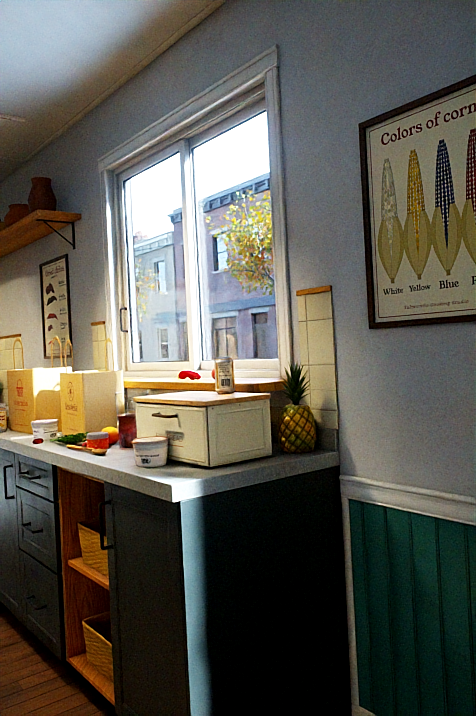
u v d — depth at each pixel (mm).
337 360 2002
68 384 2701
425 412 1741
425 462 1747
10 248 4366
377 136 1837
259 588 1785
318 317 2052
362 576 1937
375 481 1877
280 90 2170
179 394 2117
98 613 2441
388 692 1871
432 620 1736
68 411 2716
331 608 1960
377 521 1881
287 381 2123
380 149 1830
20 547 2706
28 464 2588
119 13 2448
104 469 1938
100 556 2189
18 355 4497
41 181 3613
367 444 1914
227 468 1800
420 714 1782
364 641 1940
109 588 1999
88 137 3435
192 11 2460
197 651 1649
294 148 2125
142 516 1811
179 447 1902
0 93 3124
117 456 2113
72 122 3545
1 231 3902
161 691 1759
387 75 1802
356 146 1905
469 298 1618
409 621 1799
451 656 1691
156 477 1721
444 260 1673
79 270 3598
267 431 1941
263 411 1932
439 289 1688
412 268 1756
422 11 1701
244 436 1881
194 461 1842
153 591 1775
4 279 4716
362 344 1915
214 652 1682
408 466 1794
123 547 1917
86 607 2412
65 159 3701
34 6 2370
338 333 1994
